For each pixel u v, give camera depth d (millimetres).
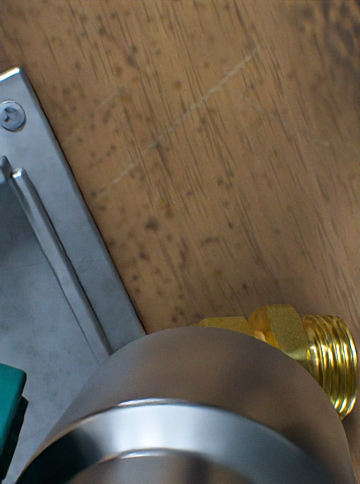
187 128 191
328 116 195
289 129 195
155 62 186
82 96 186
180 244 199
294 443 58
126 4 182
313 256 205
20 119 177
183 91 189
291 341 182
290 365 75
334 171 199
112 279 190
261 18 187
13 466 200
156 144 191
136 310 202
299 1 187
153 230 197
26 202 173
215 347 72
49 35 182
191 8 184
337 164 199
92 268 189
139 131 190
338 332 189
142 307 202
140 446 58
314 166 198
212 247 200
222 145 194
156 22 184
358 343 213
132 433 58
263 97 192
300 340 182
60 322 191
